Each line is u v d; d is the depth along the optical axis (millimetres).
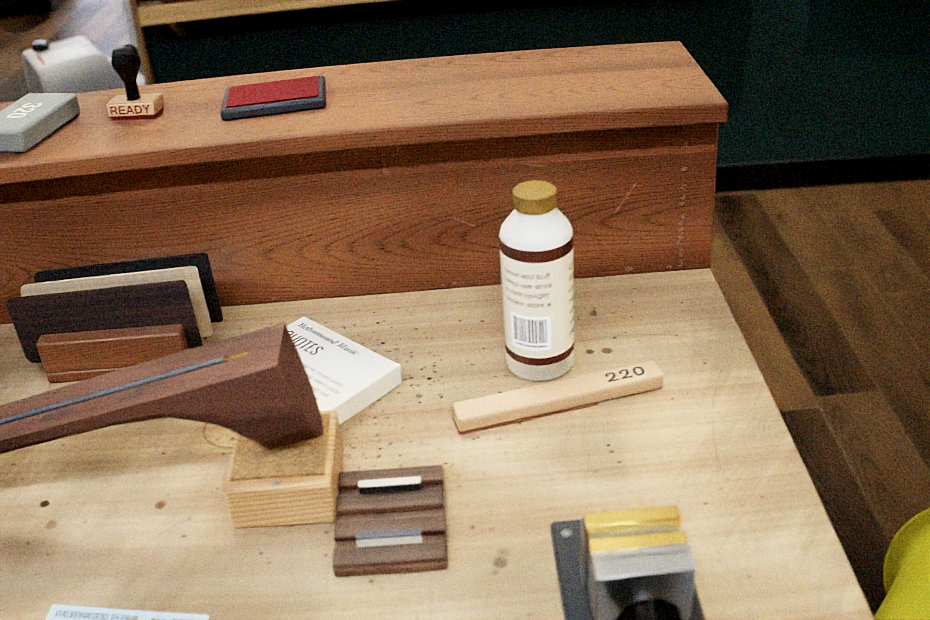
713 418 828
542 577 696
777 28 2863
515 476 787
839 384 2265
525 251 820
